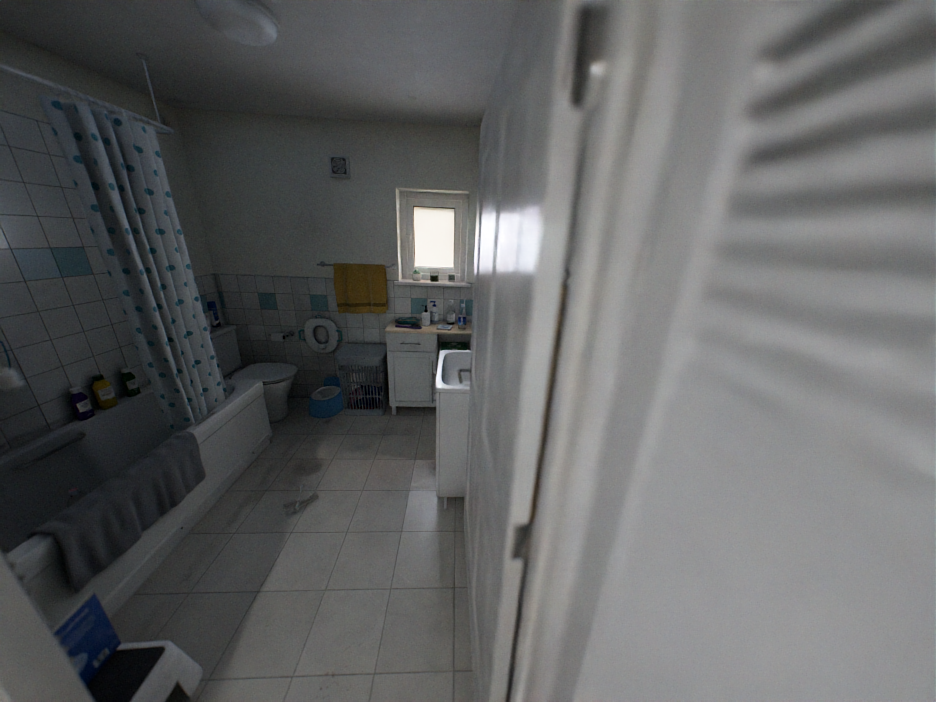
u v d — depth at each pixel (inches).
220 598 56.42
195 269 99.51
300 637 51.49
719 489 7.86
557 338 30.43
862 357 5.20
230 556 63.57
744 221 7.50
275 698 44.81
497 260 30.57
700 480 8.35
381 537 68.70
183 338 67.74
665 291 9.73
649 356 10.45
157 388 63.68
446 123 93.43
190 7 48.80
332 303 111.87
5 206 57.77
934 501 4.57
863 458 5.36
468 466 61.70
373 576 60.91
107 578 51.55
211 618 53.54
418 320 111.71
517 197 22.31
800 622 6.04
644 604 10.88
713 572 7.98
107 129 52.58
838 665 5.46
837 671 5.43
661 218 10.02
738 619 7.19
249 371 103.12
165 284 63.80
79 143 51.35
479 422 42.95
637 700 10.98
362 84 71.16
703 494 8.63
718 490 7.87
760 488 6.74
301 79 70.18
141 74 71.76
